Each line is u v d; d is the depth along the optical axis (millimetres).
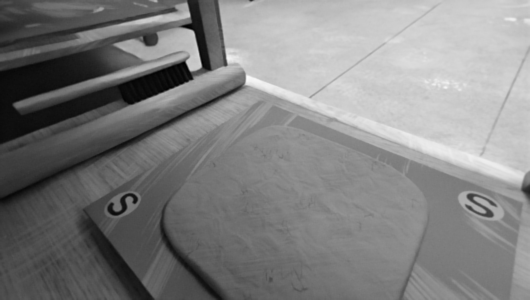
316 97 838
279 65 1044
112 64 1095
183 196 284
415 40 1174
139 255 243
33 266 257
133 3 759
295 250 232
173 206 274
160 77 497
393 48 1120
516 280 233
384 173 299
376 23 1394
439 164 339
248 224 253
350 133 395
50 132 424
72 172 353
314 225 250
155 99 409
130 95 467
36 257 264
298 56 1107
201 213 265
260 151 336
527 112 723
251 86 528
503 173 325
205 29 538
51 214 302
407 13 1494
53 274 250
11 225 294
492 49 1048
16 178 312
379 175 297
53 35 558
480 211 267
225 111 458
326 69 996
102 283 241
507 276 221
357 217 255
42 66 1087
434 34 1216
